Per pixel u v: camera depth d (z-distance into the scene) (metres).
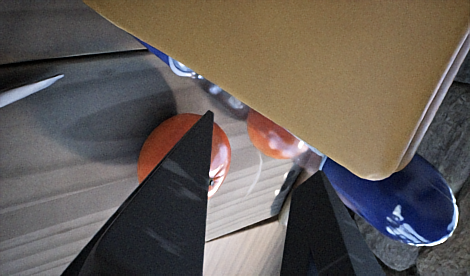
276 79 0.270
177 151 0.128
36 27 0.320
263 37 0.267
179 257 0.109
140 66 0.397
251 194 0.605
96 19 0.348
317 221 0.157
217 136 0.432
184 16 0.281
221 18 0.273
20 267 0.424
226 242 0.803
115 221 0.104
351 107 0.259
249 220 0.634
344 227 0.151
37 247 0.426
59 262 0.454
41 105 0.356
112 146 0.423
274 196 0.642
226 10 0.271
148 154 0.419
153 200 0.114
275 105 0.274
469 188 0.871
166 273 0.104
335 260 0.147
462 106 0.839
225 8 0.271
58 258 0.450
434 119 0.870
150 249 0.105
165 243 0.109
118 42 0.371
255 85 0.275
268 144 0.492
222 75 0.282
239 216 0.614
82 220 0.446
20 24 0.311
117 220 0.104
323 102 0.263
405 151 0.261
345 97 0.259
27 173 0.379
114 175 0.443
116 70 0.384
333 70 0.257
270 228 0.871
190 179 0.125
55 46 0.338
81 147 0.402
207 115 0.145
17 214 0.393
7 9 0.300
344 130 0.263
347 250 0.146
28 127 0.358
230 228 0.615
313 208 0.159
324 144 0.270
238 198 0.591
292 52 0.263
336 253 0.148
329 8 0.250
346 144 0.265
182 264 0.108
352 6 0.246
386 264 0.977
